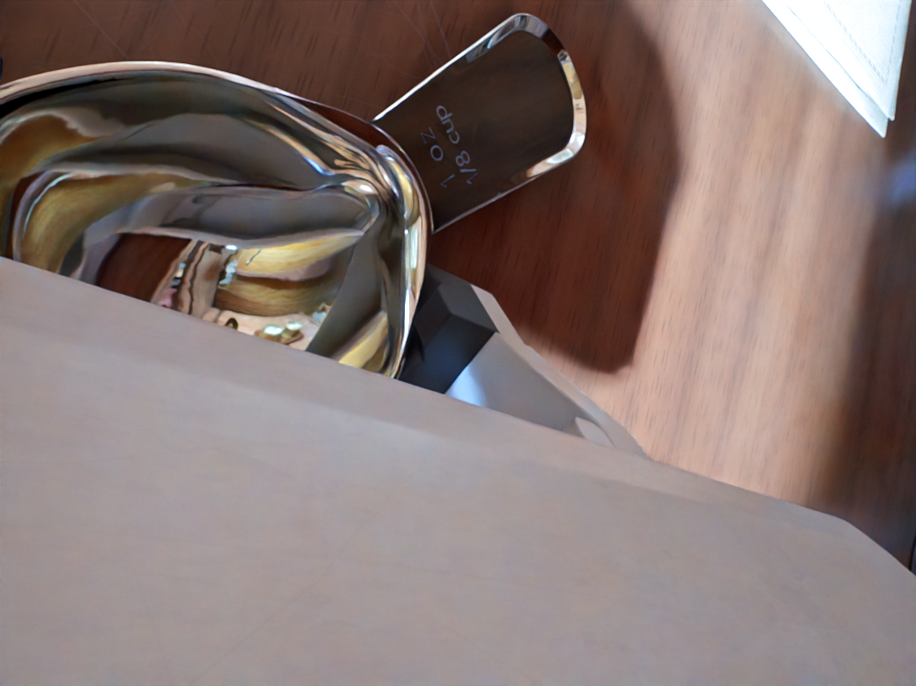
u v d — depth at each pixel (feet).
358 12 0.293
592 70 0.394
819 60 0.580
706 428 0.499
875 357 0.712
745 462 0.540
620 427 0.239
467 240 0.340
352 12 0.291
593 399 0.412
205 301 0.255
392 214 0.268
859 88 0.639
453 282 0.271
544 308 0.379
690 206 0.468
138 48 0.238
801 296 0.589
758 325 0.542
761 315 0.544
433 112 0.277
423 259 0.262
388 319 0.260
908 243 0.758
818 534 0.202
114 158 0.209
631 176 0.424
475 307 0.261
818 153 0.595
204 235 0.252
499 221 0.353
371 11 0.297
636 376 0.439
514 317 0.364
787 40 0.547
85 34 0.227
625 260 0.424
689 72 0.459
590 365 0.408
